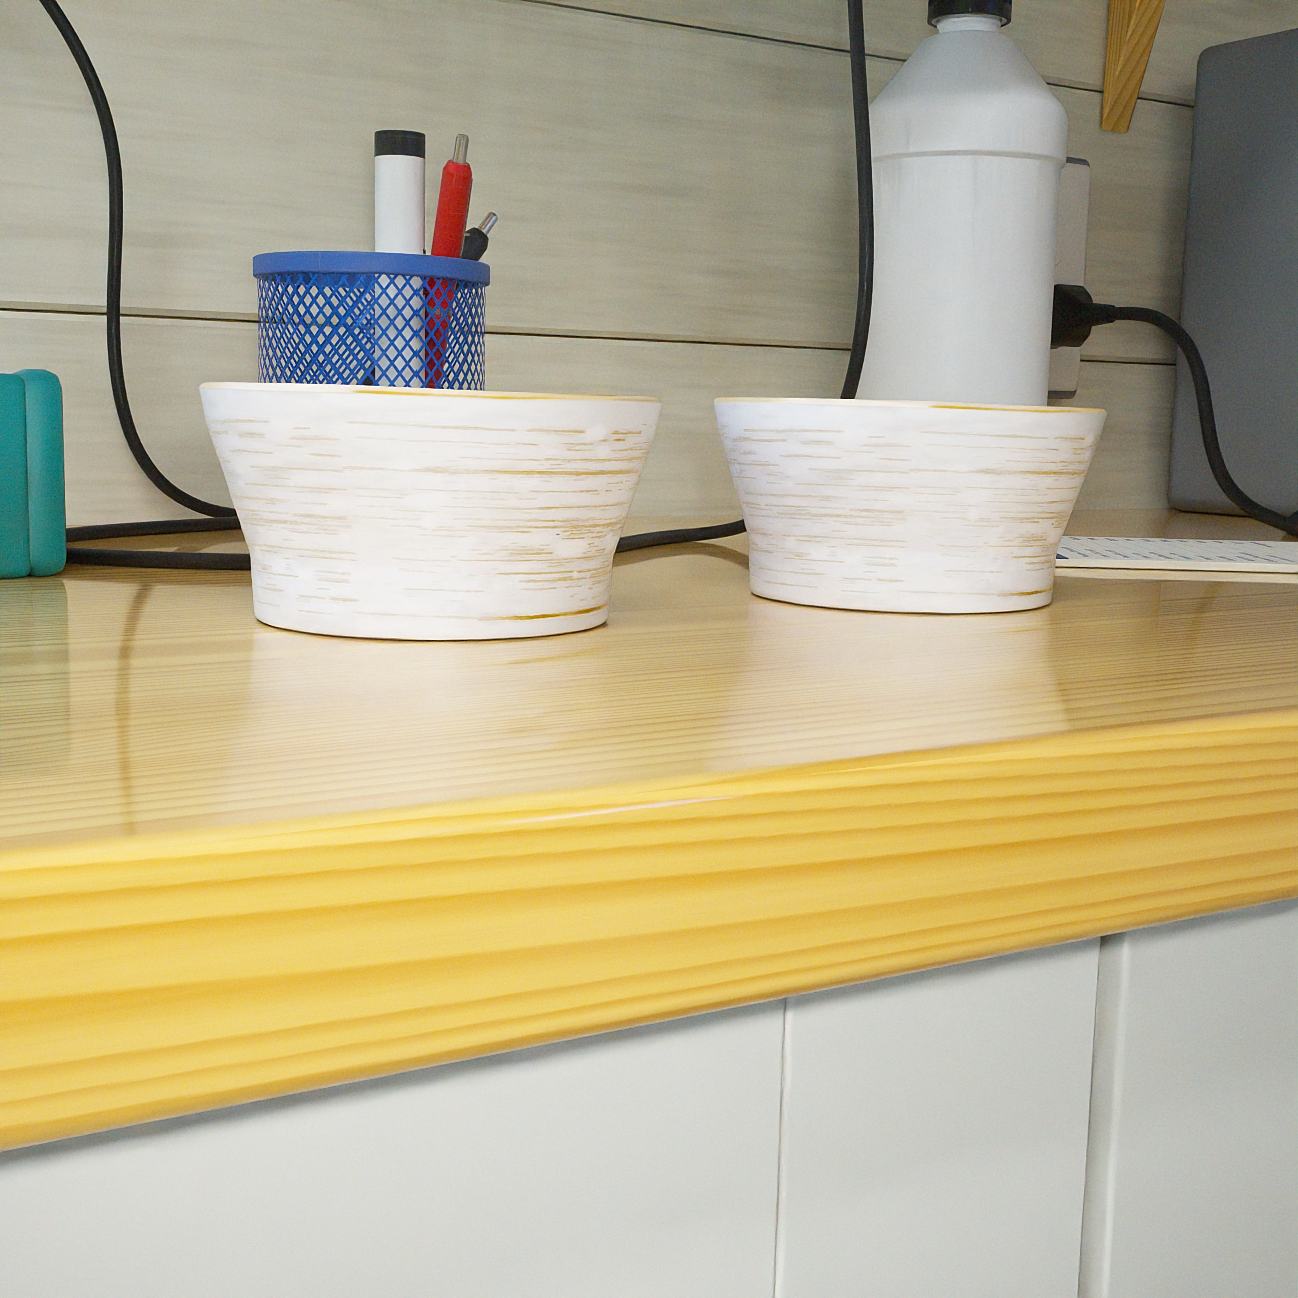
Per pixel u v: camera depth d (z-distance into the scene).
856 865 0.247
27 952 0.187
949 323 0.709
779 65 0.786
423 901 0.211
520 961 0.220
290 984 0.204
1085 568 0.564
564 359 0.749
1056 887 0.269
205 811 0.207
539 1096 0.248
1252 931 0.327
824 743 0.258
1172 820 0.281
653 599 0.444
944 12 0.718
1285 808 0.296
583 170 0.742
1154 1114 0.319
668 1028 0.258
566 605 0.370
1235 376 0.877
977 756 0.258
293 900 0.202
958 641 0.377
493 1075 0.243
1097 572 0.551
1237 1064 0.330
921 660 0.347
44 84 0.624
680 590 0.467
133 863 0.192
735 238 0.787
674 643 0.363
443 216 0.566
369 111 0.688
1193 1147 0.326
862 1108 0.281
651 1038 0.257
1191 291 0.898
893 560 0.423
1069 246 0.862
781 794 0.238
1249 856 0.292
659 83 0.755
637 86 0.750
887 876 0.250
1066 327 0.827
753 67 0.779
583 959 0.225
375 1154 0.235
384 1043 0.211
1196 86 0.890
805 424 0.418
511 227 0.728
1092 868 0.273
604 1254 0.258
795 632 0.385
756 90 0.782
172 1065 0.197
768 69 0.783
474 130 0.713
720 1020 0.263
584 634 0.373
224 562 0.490
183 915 0.196
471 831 0.214
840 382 0.829
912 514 0.418
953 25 0.722
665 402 0.779
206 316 0.668
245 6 0.657
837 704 0.292
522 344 0.738
